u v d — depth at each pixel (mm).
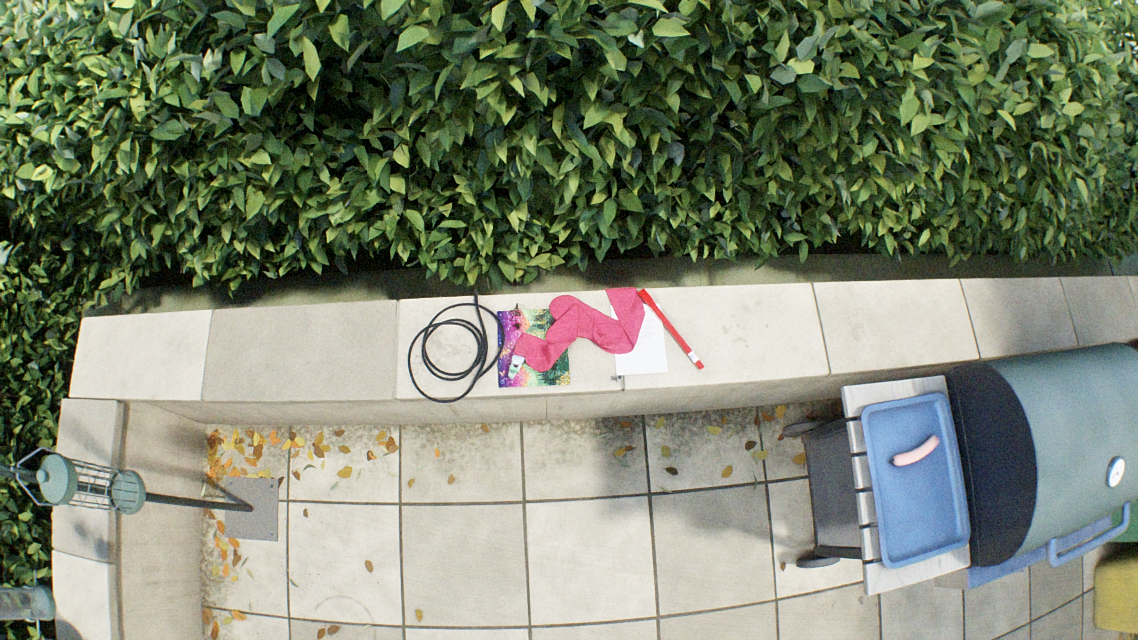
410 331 1368
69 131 851
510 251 1471
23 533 1126
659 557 1687
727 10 789
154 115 857
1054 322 1391
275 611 1591
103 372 1312
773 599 1630
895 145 1039
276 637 1560
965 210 1385
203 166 1002
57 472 615
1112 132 996
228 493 1720
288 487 1747
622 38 903
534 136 1077
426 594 1637
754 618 1608
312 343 1354
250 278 1640
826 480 1651
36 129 830
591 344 1361
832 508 1618
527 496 1756
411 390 1316
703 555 1687
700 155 1310
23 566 1098
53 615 704
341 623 1593
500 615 1618
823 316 1391
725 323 1381
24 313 1292
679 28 760
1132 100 957
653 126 1175
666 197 1363
